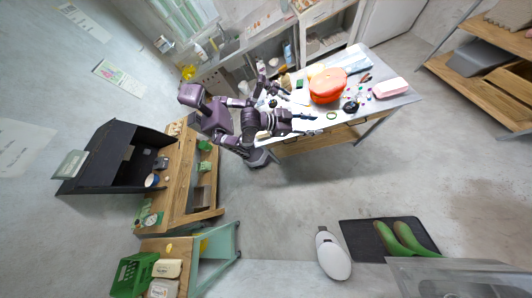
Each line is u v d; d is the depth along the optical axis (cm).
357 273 98.2
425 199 109.3
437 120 127.0
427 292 52.1
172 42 203.9
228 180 203.0
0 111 78.7
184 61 231.2
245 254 149.9
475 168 104.9
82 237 93.9
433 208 105.6
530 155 96.5
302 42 182.3
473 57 111.8
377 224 110.6
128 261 103.8
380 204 119.6
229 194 191.9
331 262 91.4
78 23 123.6
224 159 224.9
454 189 105.0
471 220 95.7
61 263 83.8
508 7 89.8
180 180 131.1
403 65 162.3
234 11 180.0
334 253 92.9
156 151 159.3
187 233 169.7
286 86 101.2
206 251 147.5
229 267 133.9
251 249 149.4
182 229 152.2
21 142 82.0
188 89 71.4
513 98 102.3
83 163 89.7
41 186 84.5
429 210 106.0
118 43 152.8
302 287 91.8
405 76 156.0
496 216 92.1
